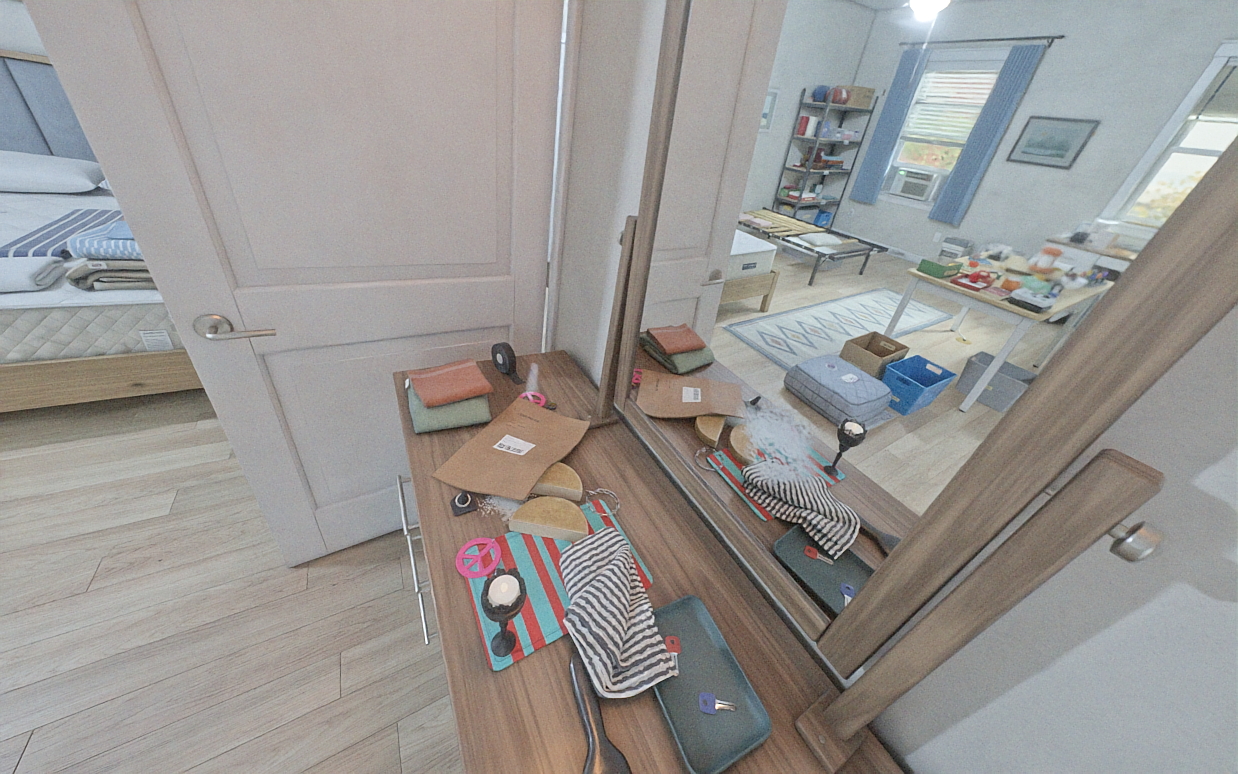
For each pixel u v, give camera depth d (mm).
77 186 2250
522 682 521
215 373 973
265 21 743
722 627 624
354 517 1411
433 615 1330
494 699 501
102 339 1544
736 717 525
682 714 518
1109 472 284
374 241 1019
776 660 597
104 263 1489
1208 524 300
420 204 1033
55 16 625
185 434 1769
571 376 1152
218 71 742
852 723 496
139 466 1602
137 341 1598
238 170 821
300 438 1177
